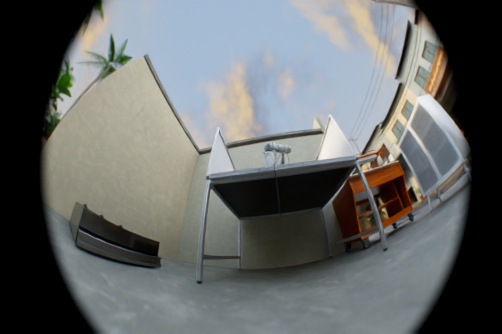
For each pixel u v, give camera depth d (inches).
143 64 53.54
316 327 6.66
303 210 80.32
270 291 22.87
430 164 16.97
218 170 59.22
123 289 6.92
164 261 47.87
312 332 6.07
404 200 38.62
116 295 4.68
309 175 46.39
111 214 34.36
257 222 88.14
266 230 83.73
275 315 11.37
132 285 9.66
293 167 40.83
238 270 62.82
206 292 20.10
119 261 15.91
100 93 25.42
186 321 7.67
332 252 64.76
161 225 72.17
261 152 124.01
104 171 33.24
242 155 126.72
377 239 47.50
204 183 116.84
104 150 33.39
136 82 51.34
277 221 85.74
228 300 17.29
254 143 139.99
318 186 54.39
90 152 24.23
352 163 39.32
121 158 45.57
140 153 61.27
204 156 138.11
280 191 55.51
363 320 4.24
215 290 22.60
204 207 39.64
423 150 20.60
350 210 52.33
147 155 67.76
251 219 90.20
